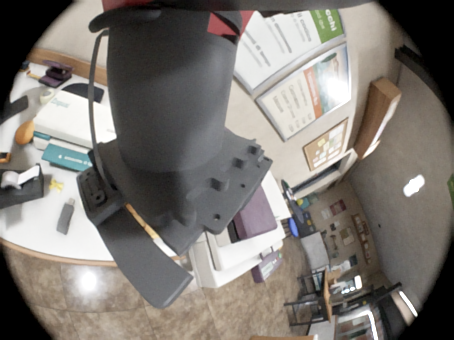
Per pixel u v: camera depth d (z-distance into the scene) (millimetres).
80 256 124
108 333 253
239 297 1286
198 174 50
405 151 741
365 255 2863
